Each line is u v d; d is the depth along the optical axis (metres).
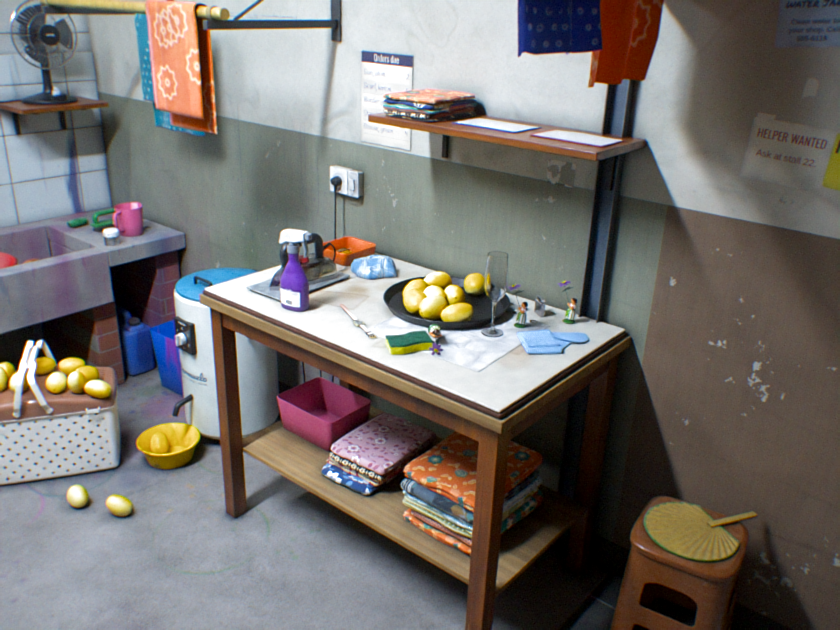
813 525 1.908
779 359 1.846
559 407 2.307
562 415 2.308
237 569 2.313
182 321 2.709
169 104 2.304
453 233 2.380
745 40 1.697
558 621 2.166
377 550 2.414
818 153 1.666
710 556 1.802
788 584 1.995
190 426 2.889
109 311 3.209
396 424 2.440
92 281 3.058
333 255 2.465
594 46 1.539
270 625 2.116
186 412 2.918
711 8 1.723
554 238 2.152
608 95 1.910
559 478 2.345
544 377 1.793
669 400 2.065
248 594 2.220
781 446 1.903
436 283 2.217
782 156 1.714
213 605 2.176
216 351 2.315
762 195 1.766
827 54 1.604
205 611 2.154
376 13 2.331
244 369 2.777
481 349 1.920
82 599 2.180
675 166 1.876
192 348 2.718
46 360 2.701
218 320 2.260
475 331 2.021
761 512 1.986
